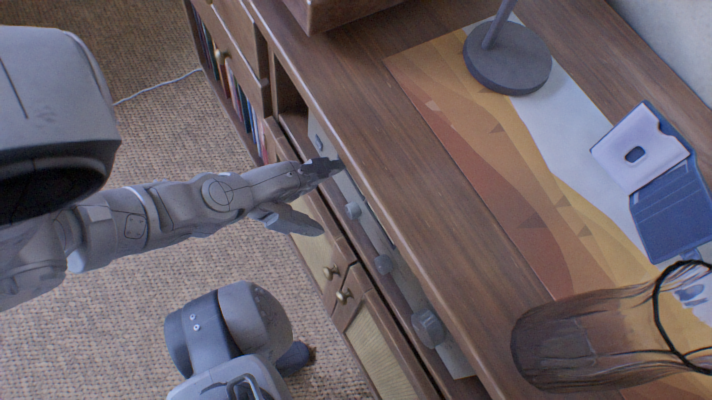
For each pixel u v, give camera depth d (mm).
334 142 539
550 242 497
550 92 583
